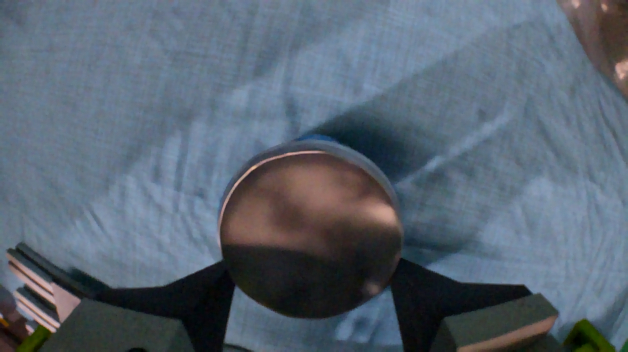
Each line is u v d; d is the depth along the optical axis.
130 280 0.221
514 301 0.060
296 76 0.193
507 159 0.200
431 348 0.064
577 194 0.204
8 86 0.190
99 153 0.202
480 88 0.192
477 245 0.212
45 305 0.218
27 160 0.204
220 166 0.203
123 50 0.188
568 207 0.207
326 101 0.195
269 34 0.188
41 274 0.198
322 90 0.194
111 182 0.206
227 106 0.196
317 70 0.192
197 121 0.198
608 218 0.209
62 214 0.212
